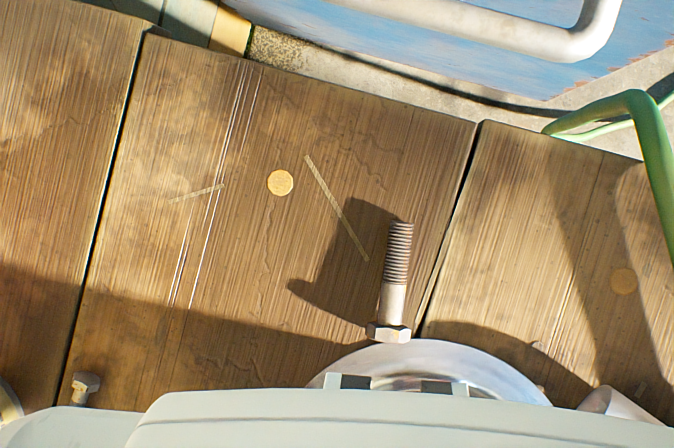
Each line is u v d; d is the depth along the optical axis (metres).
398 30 0.809
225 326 0.390
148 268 0.392
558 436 0.073
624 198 0.362
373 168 0.374
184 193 0.386
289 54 1.272
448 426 0.074
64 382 0.403
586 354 0.370
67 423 0.195
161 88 0.383
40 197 0.396
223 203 0.384
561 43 0.389
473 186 0.370
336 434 0.072
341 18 0.837
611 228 0.364
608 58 0.642
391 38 0.885
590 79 0.780
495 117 1.242
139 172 0.388
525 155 0.365
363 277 0.379
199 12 1.010
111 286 0.395
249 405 0.077
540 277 0.370
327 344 0.384
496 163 0.367
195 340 0.392
